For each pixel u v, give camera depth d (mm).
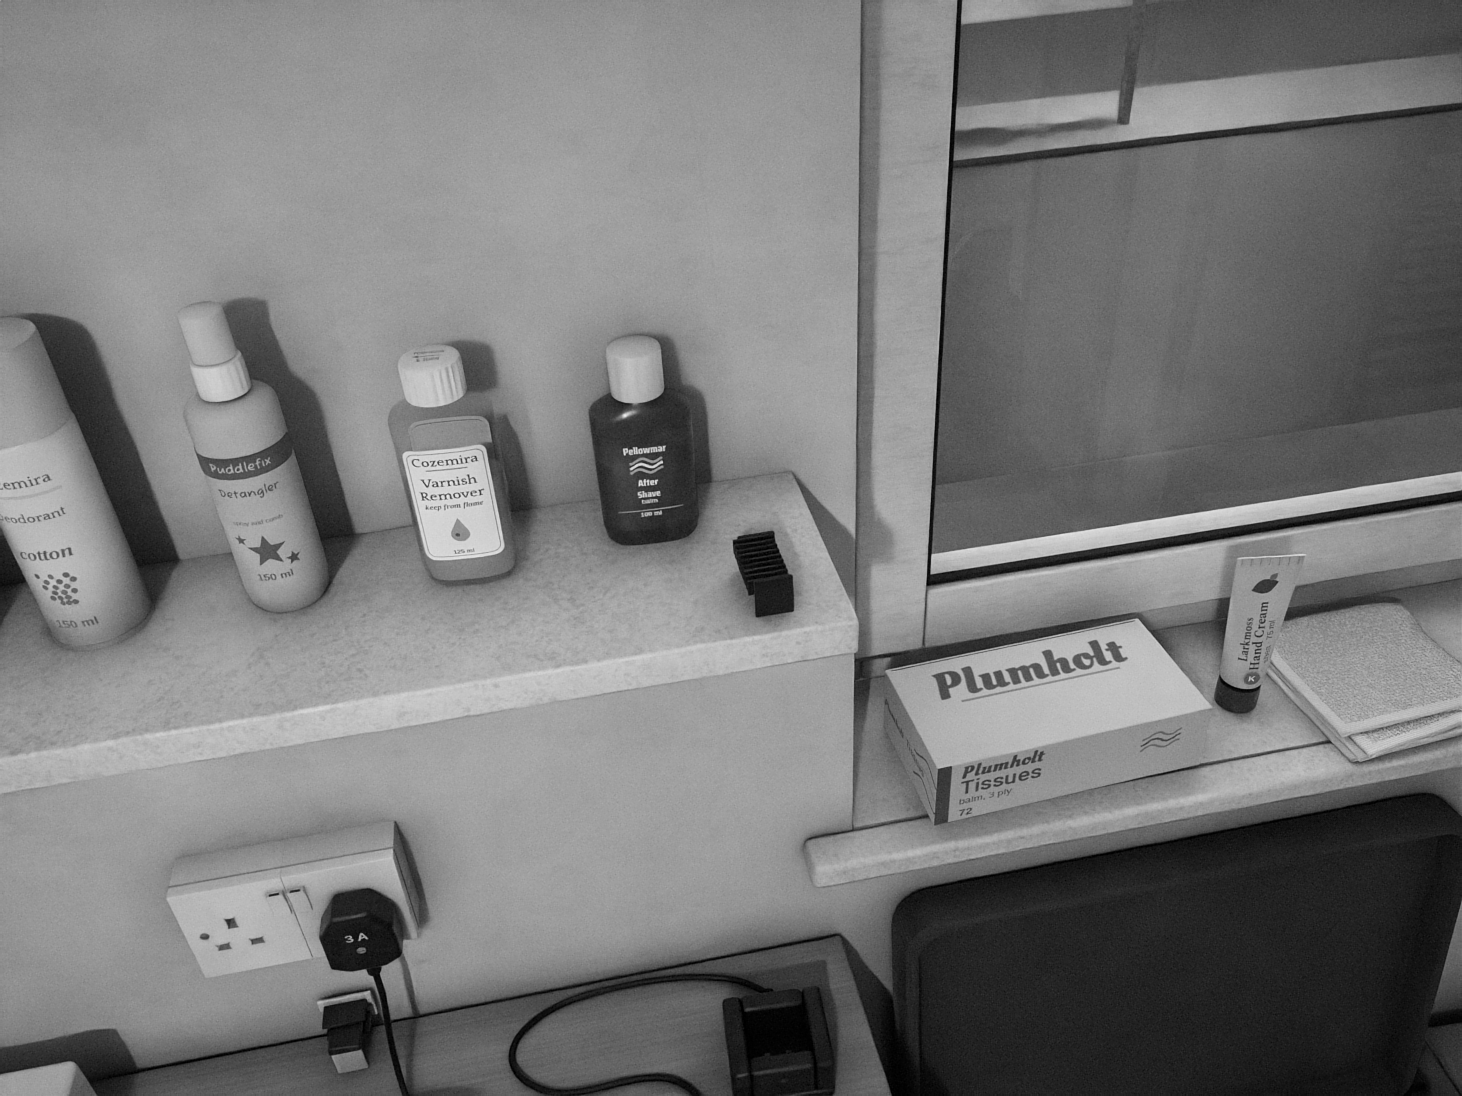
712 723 846
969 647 1073
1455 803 1070
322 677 603
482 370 664
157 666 616
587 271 644
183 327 562
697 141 616
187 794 793
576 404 687
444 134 591
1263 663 985
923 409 902
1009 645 1005
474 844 869
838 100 618
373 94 575
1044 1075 1104
